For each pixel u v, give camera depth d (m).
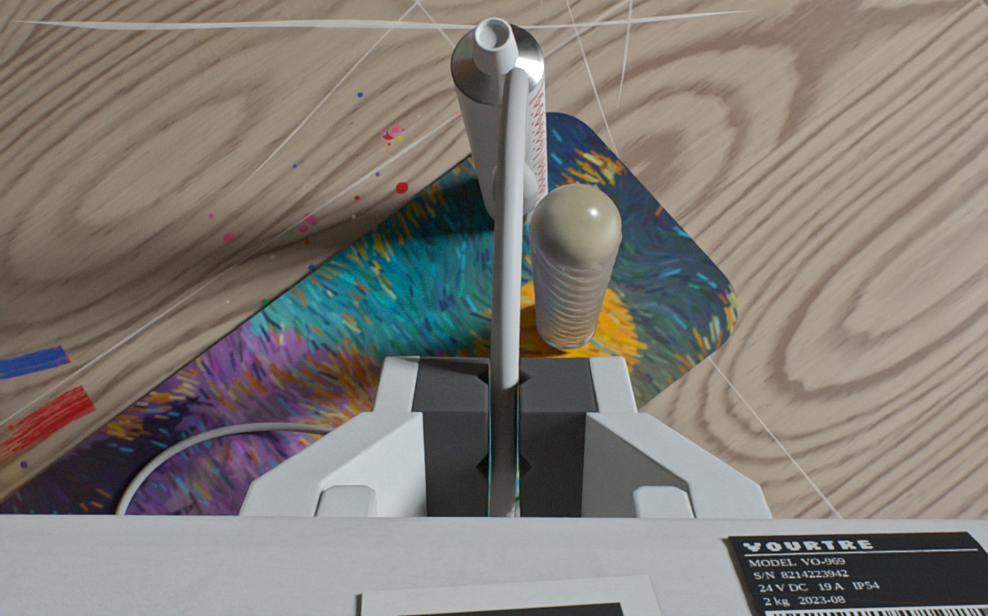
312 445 0.113
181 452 0.421
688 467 0.108
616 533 0.087
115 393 0.431
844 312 0.415
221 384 0.425
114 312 0.438
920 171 0.424
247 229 0.441
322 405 0.421
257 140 0.448
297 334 0.427
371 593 0.079
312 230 0.438
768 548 0.083
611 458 0.117
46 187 0.451
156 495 0.418
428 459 0.124
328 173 0.443
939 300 0.413
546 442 0.123
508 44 0.272
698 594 0.079
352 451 0.112
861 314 0.414
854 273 0.418
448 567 0.082
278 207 0.441
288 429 0.411
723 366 0.415
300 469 0.108
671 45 0.443
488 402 0.128
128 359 0.433
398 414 0.120
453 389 0.126
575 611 0.077
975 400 0.405
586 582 0.080
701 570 0.081
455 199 0.433
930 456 0.402
